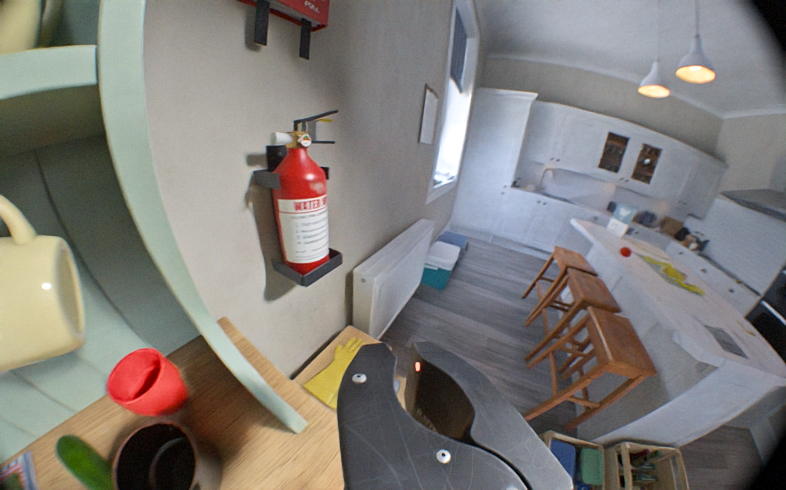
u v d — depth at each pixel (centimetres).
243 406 21.3
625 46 84.6
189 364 24.7
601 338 55.7
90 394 12.2
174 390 16.3
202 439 13.7
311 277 41.6
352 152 58.3
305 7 23.0
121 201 16.0
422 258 135.3
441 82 100.0
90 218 13.1
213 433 16.8
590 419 59.1
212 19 16.3
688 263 101.1
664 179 130.9
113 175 14.3
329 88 41.6
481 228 275.6
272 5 20.3
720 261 76.4
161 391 14.5
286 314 56.2
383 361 9.6
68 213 10.7
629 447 33.0
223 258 34.9
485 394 6.5
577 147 186.7
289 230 37.5
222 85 23.4
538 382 93.7
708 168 85.1
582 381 54.9
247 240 38.7
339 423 5.4
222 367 25.9
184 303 14.1
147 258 20.5
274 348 55.2
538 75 191.4
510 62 201.6
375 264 80.8
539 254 246.8
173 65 16.2
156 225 9.1
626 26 62.1
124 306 18.2
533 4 92.9
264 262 44.3
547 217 221.1
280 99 33.1
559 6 82.1
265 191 38.8
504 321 143.4
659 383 34.9
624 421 40.1
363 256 87.8
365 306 82.2
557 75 177.8
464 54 152.9
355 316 89.5
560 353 110.9
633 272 56.0
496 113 204.3
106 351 15.6
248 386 17.1
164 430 12.9
